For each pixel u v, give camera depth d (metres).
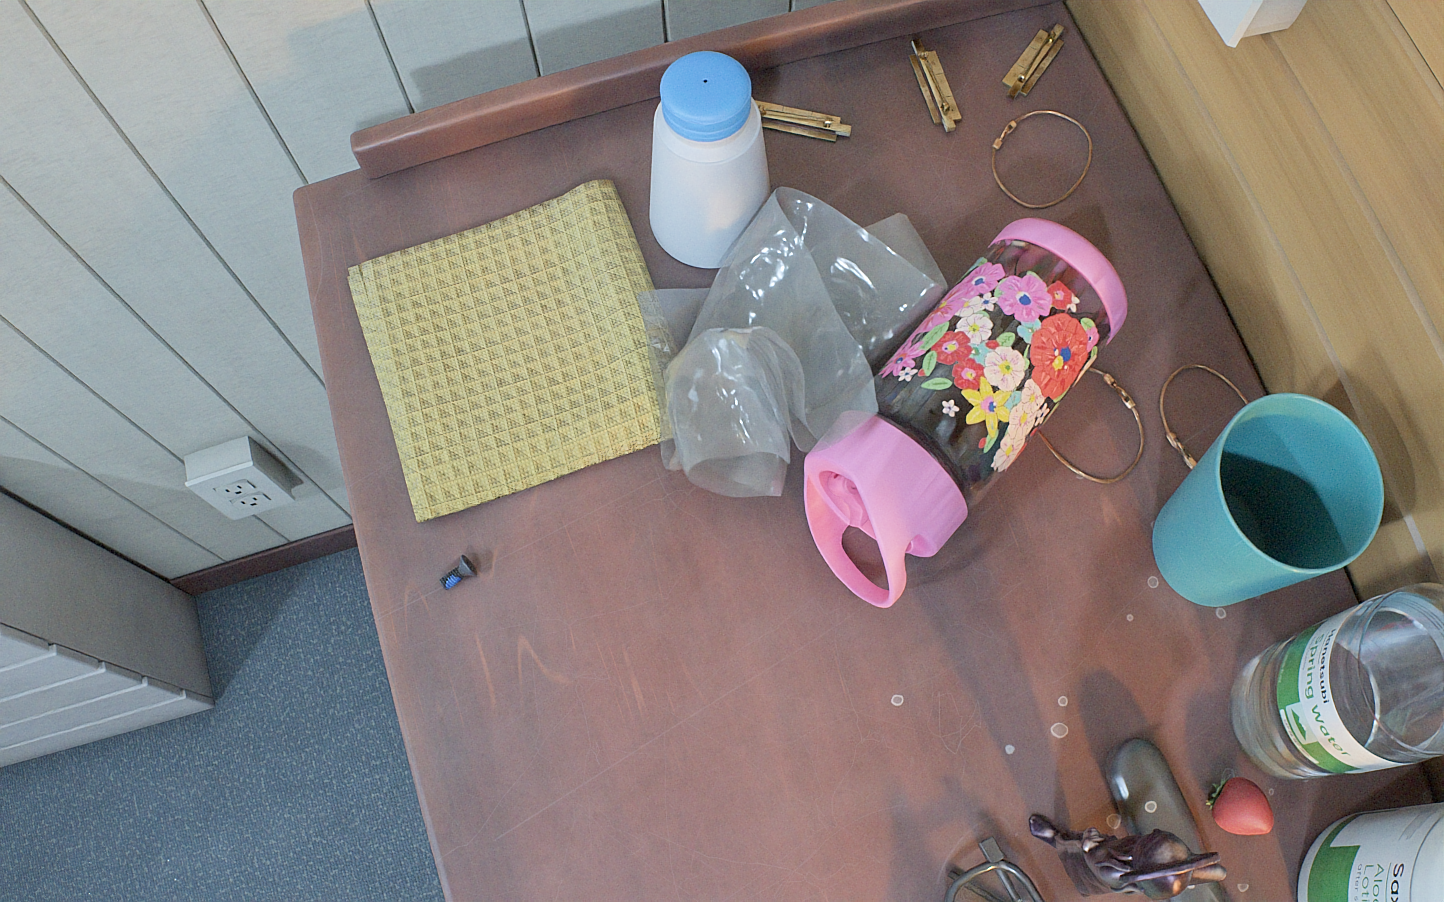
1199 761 0.489
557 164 0.589
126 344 0.837
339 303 0.562
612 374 0.541
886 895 0.471
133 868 1.256
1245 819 0.459
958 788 0.486
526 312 0.554
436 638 0.507
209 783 1.294
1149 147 0.597
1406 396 0.445
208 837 1.272
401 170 0.586
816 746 0.493
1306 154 0.464
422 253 0.563
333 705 1.329
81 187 0.661
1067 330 0.487
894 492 0.459
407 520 0.525
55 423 0.901
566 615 0.511
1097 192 0.585
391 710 1.328
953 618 0.511
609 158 0.590
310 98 0.669
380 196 0.583
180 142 0.660
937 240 0.575
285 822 1.281
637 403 0.531
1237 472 0.507
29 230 0.676
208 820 1.279
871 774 0.489
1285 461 0.482
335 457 1.153
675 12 0.710
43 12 0.527
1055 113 0.599
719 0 0.712
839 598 0.514
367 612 1.367
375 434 0.539
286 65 0.636
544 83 0.570
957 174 0.588
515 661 0.504
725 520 0.526
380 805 1.291
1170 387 0.549
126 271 0.756
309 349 0.942
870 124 0.598
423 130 0.563
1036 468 0.535
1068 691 0.500
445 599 0.513
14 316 0.750
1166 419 0.543
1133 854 0.360
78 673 1.046
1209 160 0.543
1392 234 0.424
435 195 0.583
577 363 0.545
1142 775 0.470
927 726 0.495
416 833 1.281
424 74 0.687
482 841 0.478
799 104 0.602
